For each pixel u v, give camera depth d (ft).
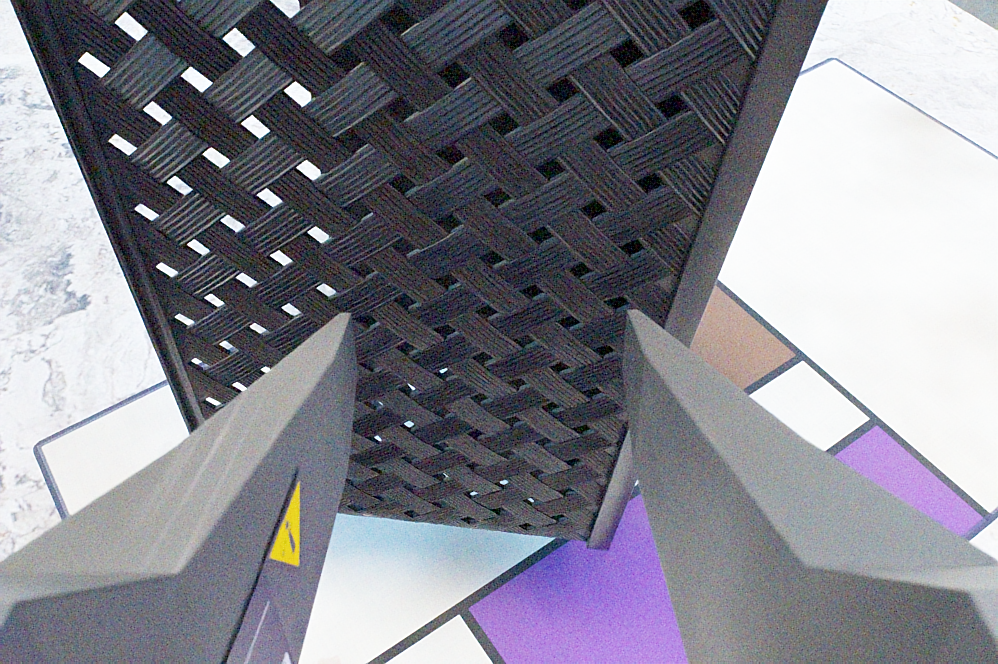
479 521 0.997
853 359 1.528
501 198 0.971
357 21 0.504
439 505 0.987
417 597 1.267
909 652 0.192
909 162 1.854
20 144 1.933
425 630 1.236
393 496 0.975
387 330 0.735
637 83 0.513
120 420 1.464
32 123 1.979
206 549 0.255
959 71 2.069
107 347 1.571
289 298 0.716
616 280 0.647
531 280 0.661
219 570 0.265
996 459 1.400
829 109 1.970
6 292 1.658
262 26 0.516
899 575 0.207
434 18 0.496
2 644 0.167
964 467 1.391
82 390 1.513
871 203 1.775
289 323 0.744
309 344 0.377
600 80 0.515
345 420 0.390
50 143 1.934
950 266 1.664
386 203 0.618
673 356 0.361
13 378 1.531
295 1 2.290
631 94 0.519
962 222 1.739
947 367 1.515
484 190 0.595
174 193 0.638
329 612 1.254
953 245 1.699
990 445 1.416
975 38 2.155
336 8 0.499
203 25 0.520
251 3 0.503
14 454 1.434
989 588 0.175
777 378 1.504
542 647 1.220
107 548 0.250
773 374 1.509
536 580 1.281
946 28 2.183
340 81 0.539
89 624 0.197
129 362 1.550
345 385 0.391
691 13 0.767
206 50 0.534
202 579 0.254
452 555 1.307
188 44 0.531
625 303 1.083
